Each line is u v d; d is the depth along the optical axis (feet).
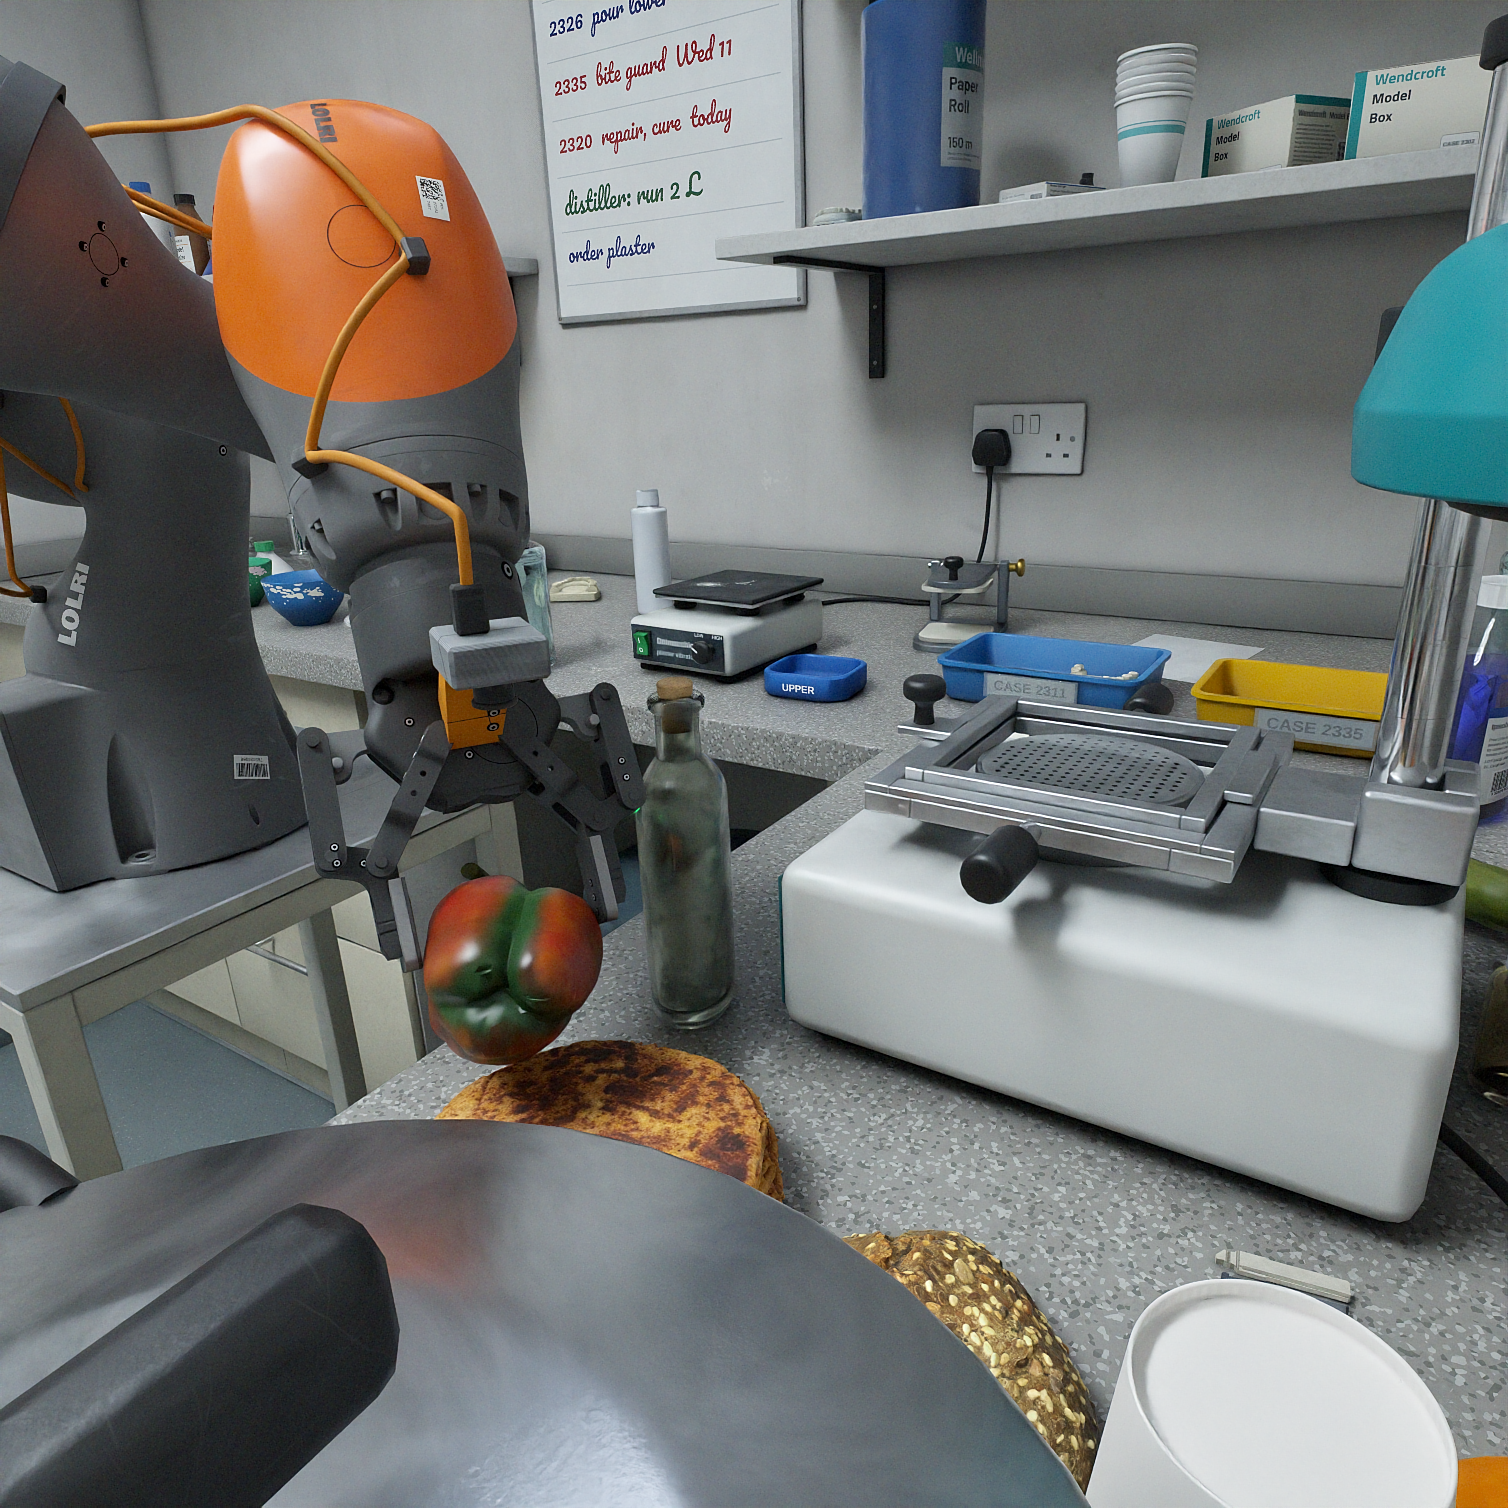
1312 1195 1.301
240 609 2.892
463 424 1.448
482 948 1.318
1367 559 3.931
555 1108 1.401
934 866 1.579
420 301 1.424
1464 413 0.809
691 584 4.033
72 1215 0.572
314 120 1.425
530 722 1.521
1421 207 3.349
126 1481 0.286
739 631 3.683
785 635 3.912
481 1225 0.532
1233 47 3.681
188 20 6.484
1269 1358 0.750
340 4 5.795
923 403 4.680
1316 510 3.973
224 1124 6.146
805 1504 0.394
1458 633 1.328
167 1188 0.588
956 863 1.586
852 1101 1.574
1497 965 1.689
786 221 4.731
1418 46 3.415
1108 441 4.304
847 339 4.783
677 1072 1.457
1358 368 3.766
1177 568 4.307
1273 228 3.750
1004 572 4.247
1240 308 3.908
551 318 5.660
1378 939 1.335
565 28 5.042
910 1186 1.406
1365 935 1.345
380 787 3.288
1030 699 1.916
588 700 1.584
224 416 1.738
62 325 1.497
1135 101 3.247
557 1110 1.397
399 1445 0.405
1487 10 3.301
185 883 2.692
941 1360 0.475
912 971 1.526
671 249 5.093
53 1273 0.514
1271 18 3.599
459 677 1.215
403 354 1.410
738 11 4.560
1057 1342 1.085
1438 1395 1.097
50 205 1.428
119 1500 0.284
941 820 1.555
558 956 1.332
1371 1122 1.228
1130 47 3.847
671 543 5.636
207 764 2.799
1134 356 4.154
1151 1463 0.682
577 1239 0.525
